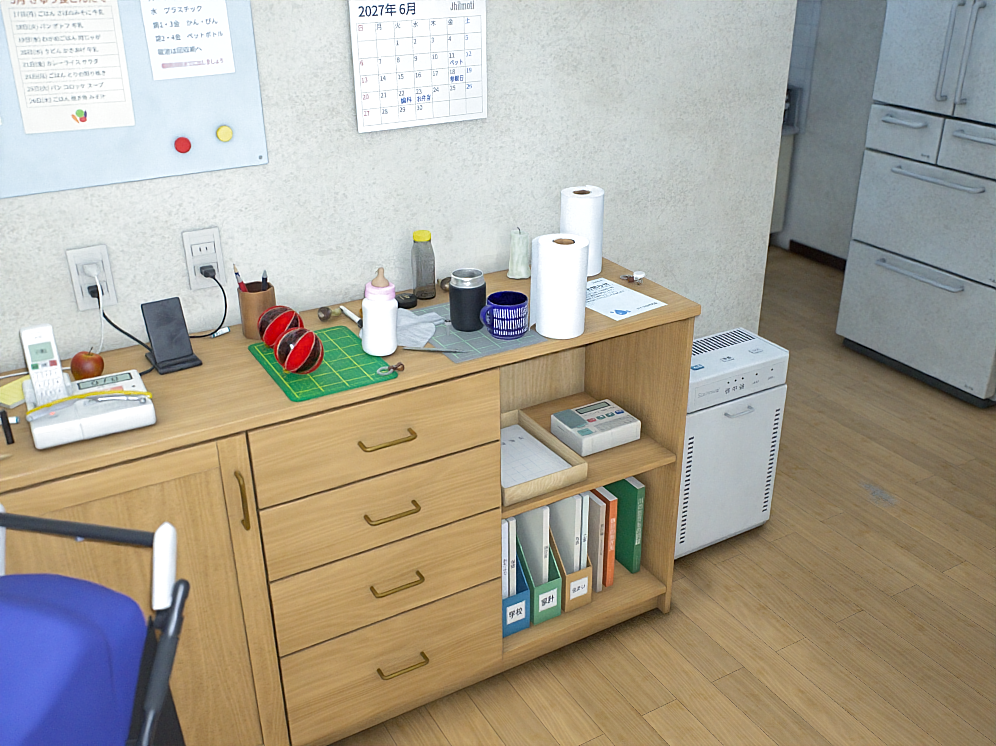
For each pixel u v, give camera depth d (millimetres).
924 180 3594
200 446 1733
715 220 2768
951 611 2651
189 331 2106
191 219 2016
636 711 2330
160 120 1906
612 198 2551
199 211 2018
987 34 3309
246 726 2037
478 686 2407
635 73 2439
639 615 2643
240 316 2152
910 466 3329
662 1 2398
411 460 1984
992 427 3571
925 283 3751
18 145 1797
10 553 1638
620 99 2445
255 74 1964
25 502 1611
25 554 1652
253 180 2051
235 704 2001
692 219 2722
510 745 2238
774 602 2689
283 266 2158
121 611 1370
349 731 2259
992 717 2308
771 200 2851
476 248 2397
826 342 4262
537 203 2438
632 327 2154
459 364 1958
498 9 2186
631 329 2155
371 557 2027
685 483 2721
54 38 1760
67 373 1928
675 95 2528
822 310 4593
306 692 2077
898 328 3911
